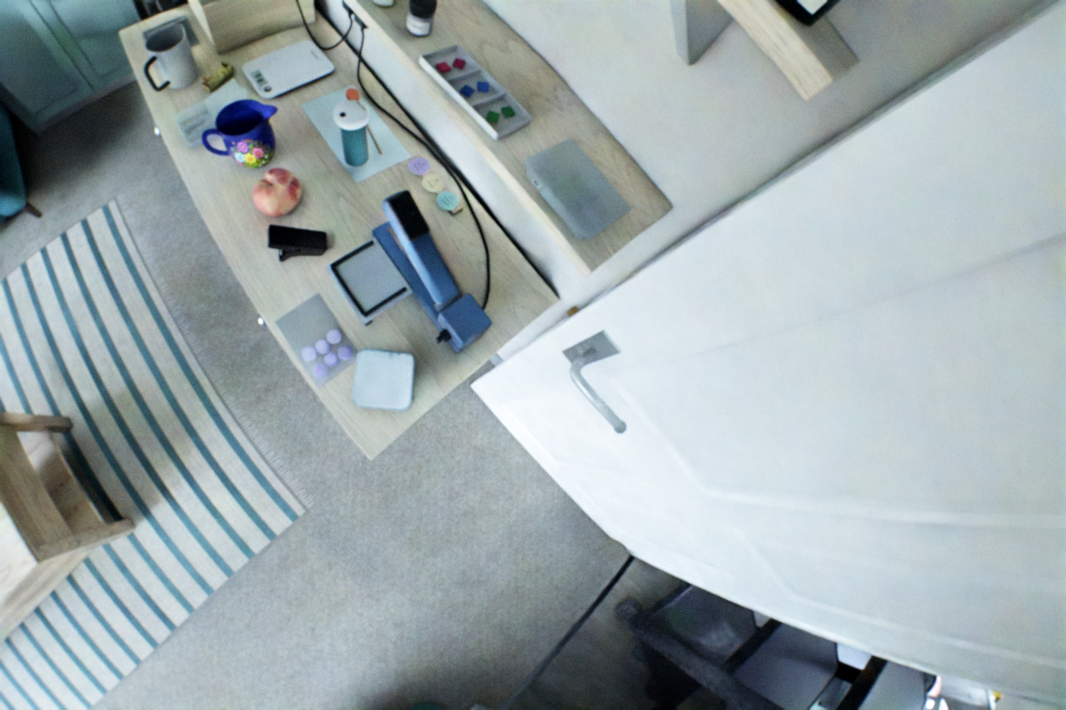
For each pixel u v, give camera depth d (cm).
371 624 103.6
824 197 21.2
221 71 55.0
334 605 100.4
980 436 20.6
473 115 37.2
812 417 33.6
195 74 52.9
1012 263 14.5
